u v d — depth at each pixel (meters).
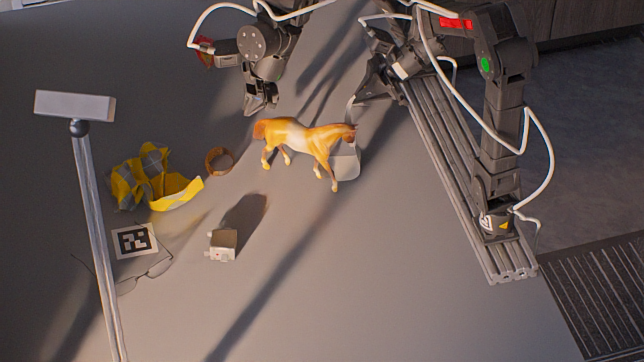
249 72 2.135
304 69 2.613
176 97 2.547
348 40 2.686
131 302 2.150
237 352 2.072
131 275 2.195
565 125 3.605
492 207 2.176
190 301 2.152
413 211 2.311
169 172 2.346
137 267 2.209
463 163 2.369
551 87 3.730
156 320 2.121
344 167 2.396
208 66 2.618
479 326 2.112
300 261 2.220
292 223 2.289
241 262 2.218
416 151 2.430
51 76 2.597
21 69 2.615
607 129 3.593
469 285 2.179
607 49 3.867
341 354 2.069
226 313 2.133
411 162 2.407
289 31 2.057
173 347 2.079
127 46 2.671
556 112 3.646
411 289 2.173
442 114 2.464
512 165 2.130
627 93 3.712
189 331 2.104
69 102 1.391
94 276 2.160
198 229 2.277
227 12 2.759
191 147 2.438
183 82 2.582
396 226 2.283
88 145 1.437
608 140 3.558
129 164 2.342
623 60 3.828
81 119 1.416
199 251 2.237
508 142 2.088
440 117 2.465
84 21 2.737
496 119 2.046
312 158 2.415
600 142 3.552
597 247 3.255
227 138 2.457
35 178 2.374
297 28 2.083
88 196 1.494
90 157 1.450
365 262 2.219
